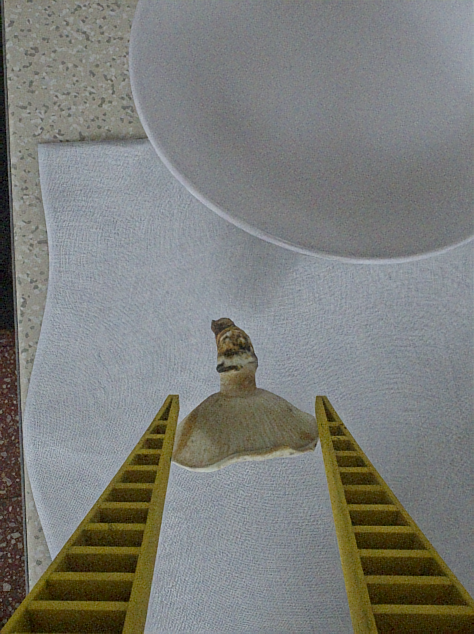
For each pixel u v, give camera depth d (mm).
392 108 317
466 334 308
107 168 298
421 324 306
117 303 286
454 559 284
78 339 280
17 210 289
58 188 292
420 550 144
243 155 298
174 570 266
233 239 301
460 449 295
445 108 322
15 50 305
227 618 265
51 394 272
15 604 1038
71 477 267
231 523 273
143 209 296
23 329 278
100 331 282
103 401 276
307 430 214
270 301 296
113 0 319
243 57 312
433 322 307
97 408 274
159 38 286
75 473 268
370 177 305
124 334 284
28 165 294
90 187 295
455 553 285
